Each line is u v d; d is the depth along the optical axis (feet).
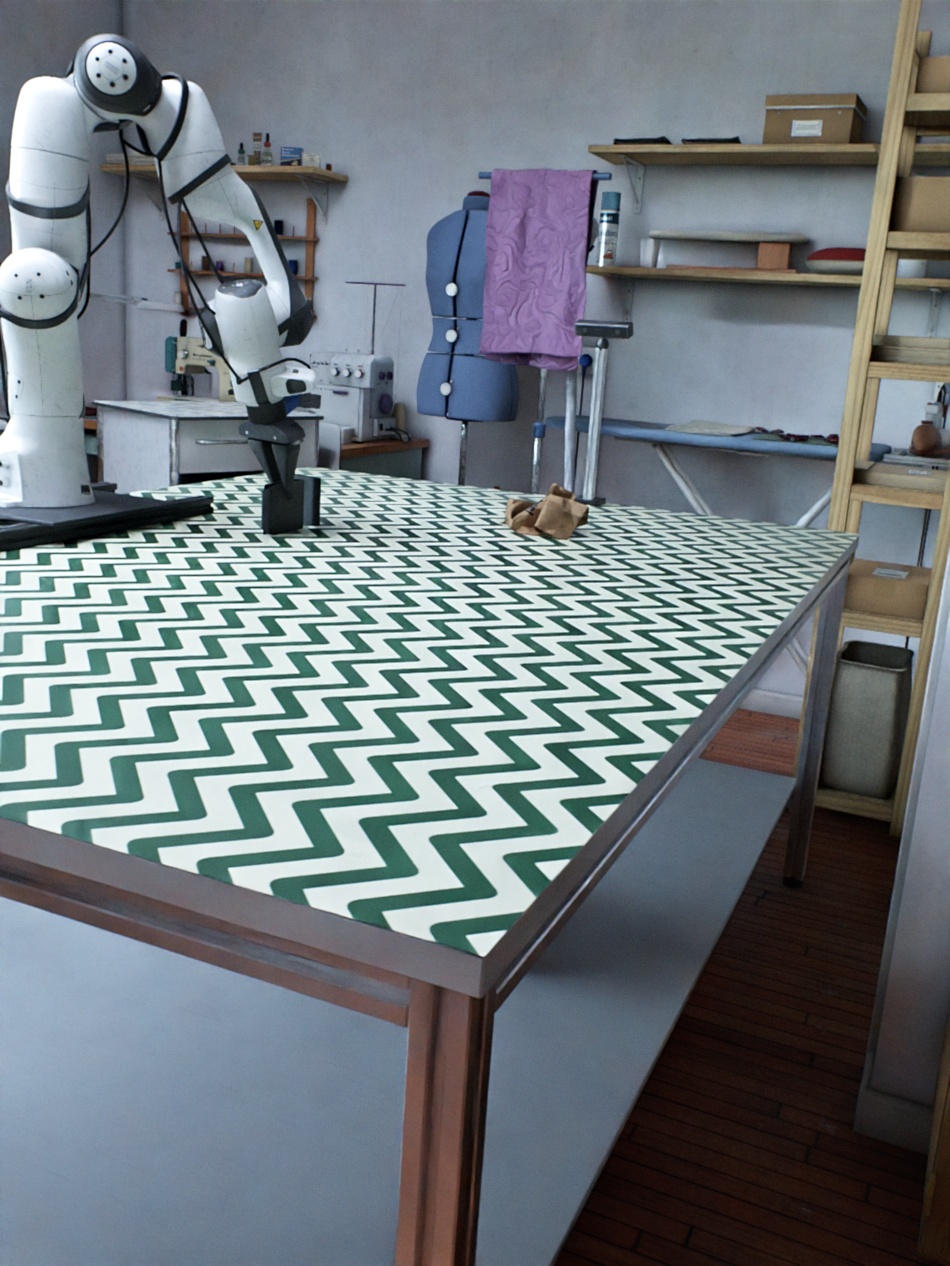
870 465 9.245
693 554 6.595
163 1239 3.782
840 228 11.036
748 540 7.202
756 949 7.386
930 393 10.993
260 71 13.218
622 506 8.317
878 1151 5.589
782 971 7.147
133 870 2.533
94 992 5.111
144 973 5.282
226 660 3.985
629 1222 5.032
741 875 6.658
